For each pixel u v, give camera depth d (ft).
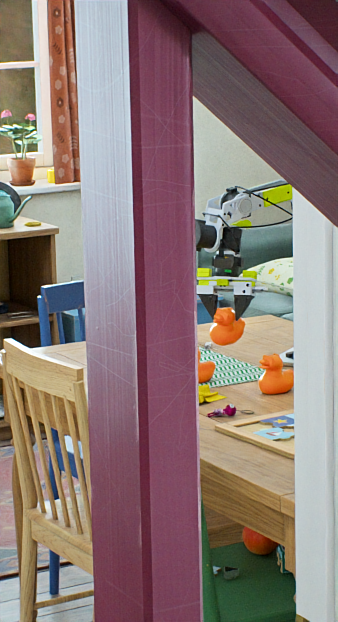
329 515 6.406
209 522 13.590
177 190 1.527
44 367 13.037
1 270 22.452
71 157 22.569
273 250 23.849
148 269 1.526
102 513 1.640
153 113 1.503
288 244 23.941
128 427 1.573
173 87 1.508
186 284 1.548
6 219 21.250
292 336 15.512
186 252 1.542
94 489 1.649
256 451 12.020
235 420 12.811
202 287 13.913
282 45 1.507
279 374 13.520
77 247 23.057
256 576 12.416
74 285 15.989
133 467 1.573
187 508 1.588
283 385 13.509
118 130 1.521
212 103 1.659
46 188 22.576
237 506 11.949
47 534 13.811
